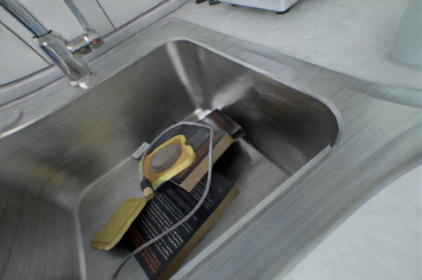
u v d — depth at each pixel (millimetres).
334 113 199
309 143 268
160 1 507
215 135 357
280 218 154
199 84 472
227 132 382
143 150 431
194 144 364
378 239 134
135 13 493
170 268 314
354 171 158
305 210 152
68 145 425
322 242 140
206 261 152
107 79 404
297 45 281
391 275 126
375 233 136
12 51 435
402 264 128
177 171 325
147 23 506
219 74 370
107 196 453
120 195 443
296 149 301
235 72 321
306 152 285
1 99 452
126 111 450
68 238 392
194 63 434
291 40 292
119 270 337
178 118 520
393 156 156
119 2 469
